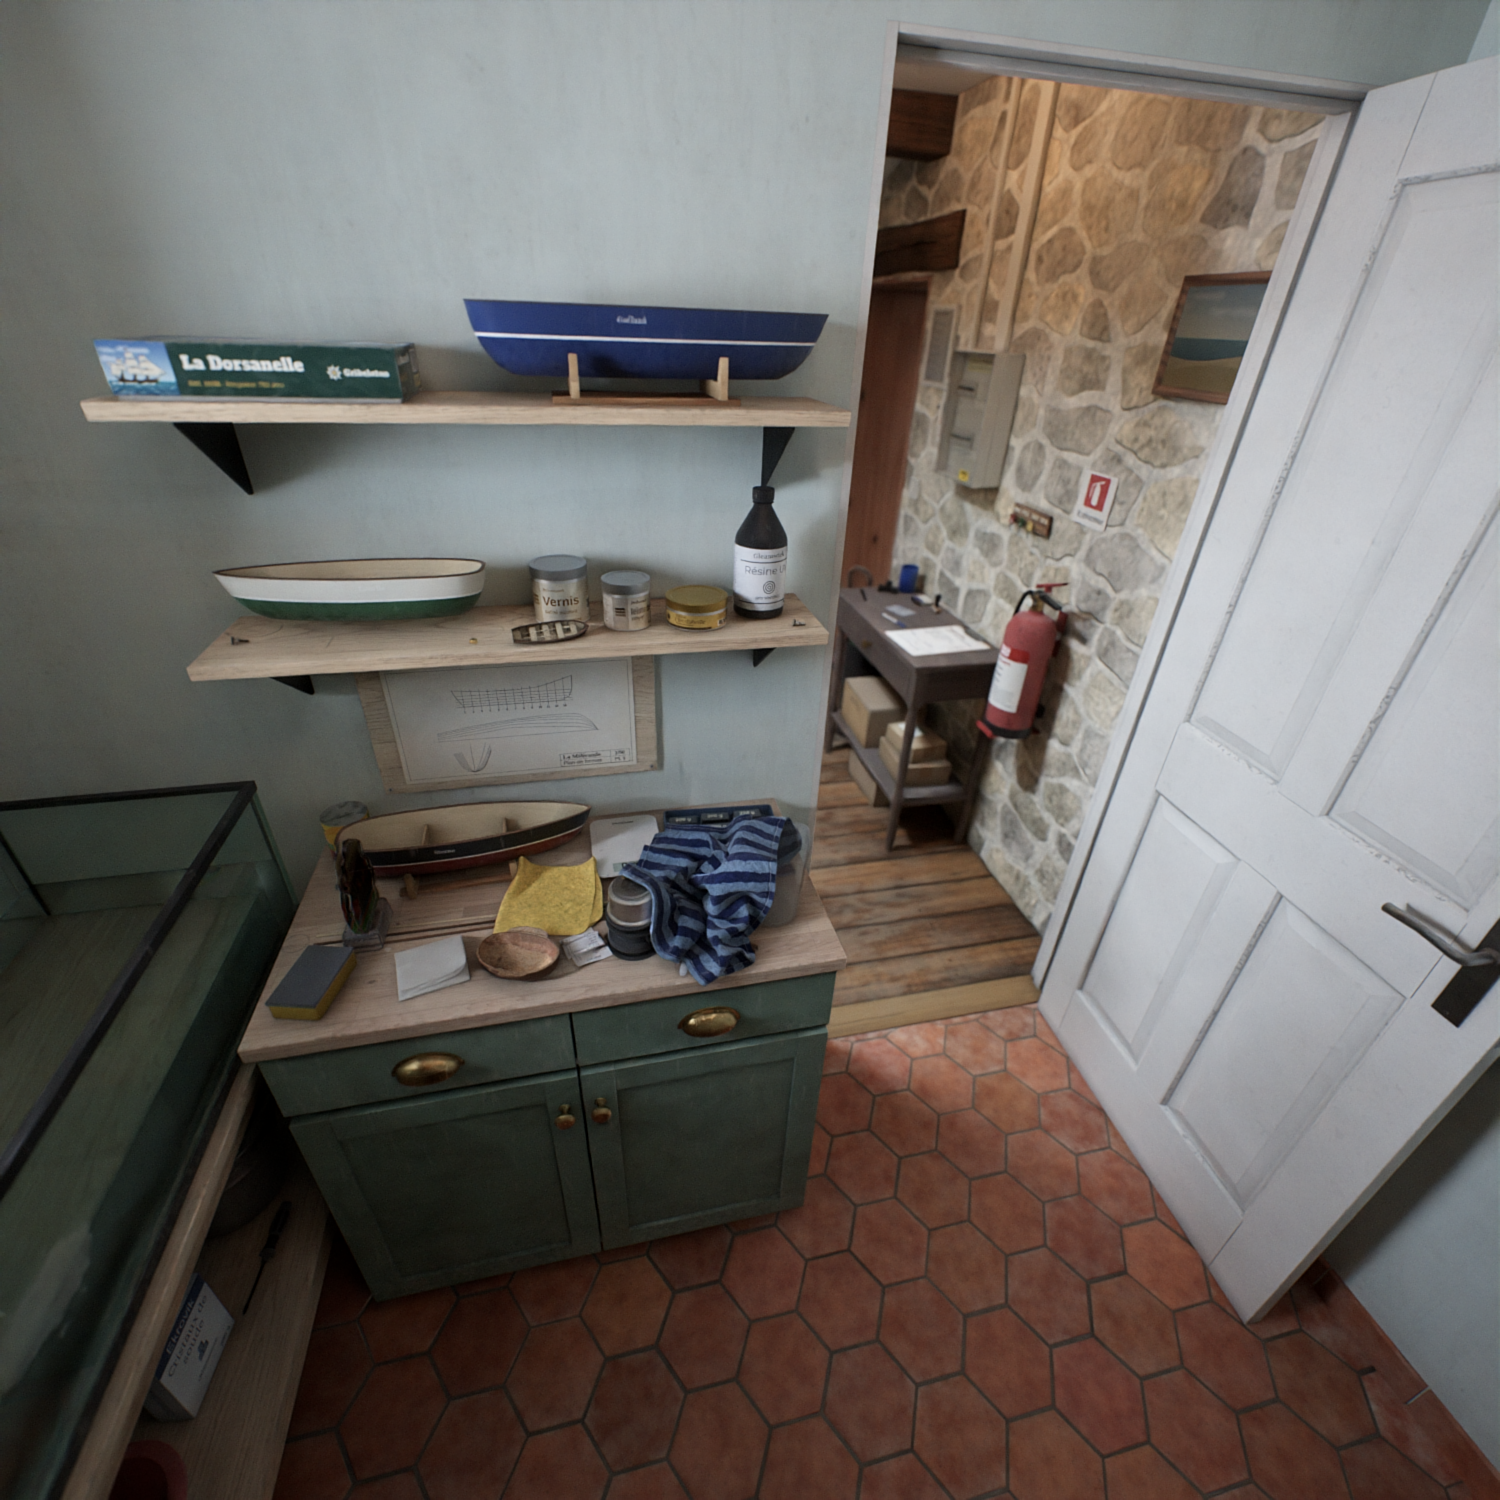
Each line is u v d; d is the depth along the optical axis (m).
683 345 0.927
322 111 0.858
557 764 1.368
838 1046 1.998
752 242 1.020
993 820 2.633
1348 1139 1.219
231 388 0.821
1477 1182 1.221
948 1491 1.242
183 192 0.867
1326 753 1.211
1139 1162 1.735
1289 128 1.376
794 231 1.025
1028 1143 1.777
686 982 1.101
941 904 2.503
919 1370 1.384
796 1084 1.319
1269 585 1.297
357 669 1.005
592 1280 1.496
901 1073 1.932
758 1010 1.187
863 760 2.893
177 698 1.163
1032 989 2.191
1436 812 1.057
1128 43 0.999
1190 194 1.604
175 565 1.066
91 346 0.920
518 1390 1.338
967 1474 1.260
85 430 0.962
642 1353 1.392
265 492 1.044
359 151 0.883
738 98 0.937
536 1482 1.234
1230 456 1.407
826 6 0.910
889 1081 1.911
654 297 1.028
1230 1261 1.484
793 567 1.282
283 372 0.825
